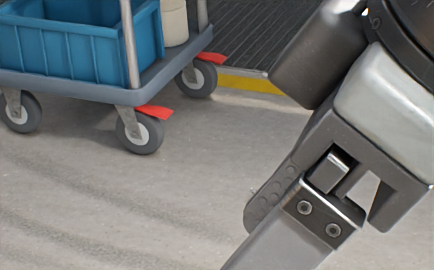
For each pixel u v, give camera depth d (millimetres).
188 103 2880
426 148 283
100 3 2715
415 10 284
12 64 2669
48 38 2582
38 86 2633
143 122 2602
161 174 2573
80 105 2911
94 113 2866
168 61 2715
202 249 2296
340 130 289
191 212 2423
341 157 294
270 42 3184
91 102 2922
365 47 306
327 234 299
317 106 318
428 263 2203
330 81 312
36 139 2763
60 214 2451
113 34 2488
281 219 302
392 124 283
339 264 2219
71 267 2271
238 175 2547
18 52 2636
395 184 290
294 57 312
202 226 2372
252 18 3355
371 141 288
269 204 382
